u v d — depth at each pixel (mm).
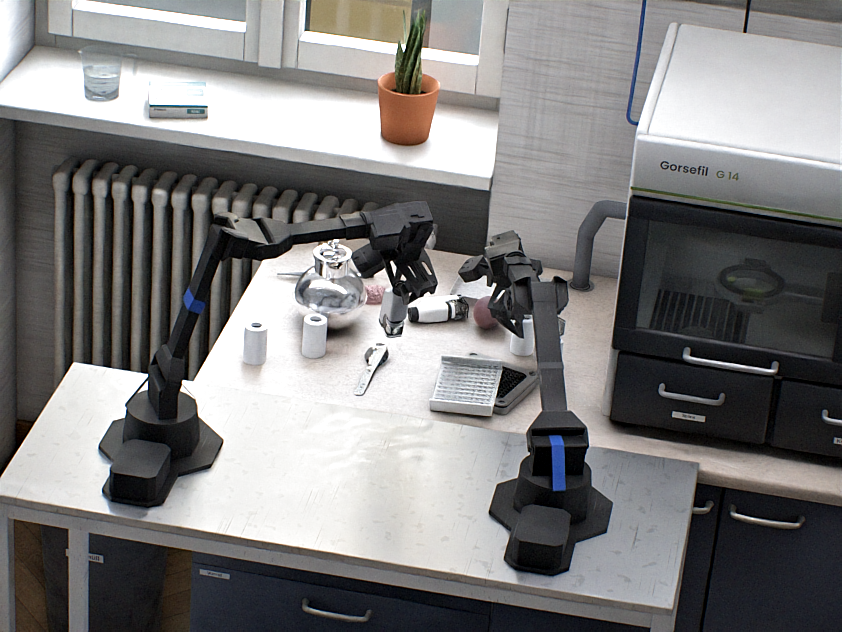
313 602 4849
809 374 4465
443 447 4450
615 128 5020
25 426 5871
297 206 5343
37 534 5591
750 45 4722
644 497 4351
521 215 5152
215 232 4207
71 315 5654
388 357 4790
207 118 5264
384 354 4780
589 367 4811
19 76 5392
